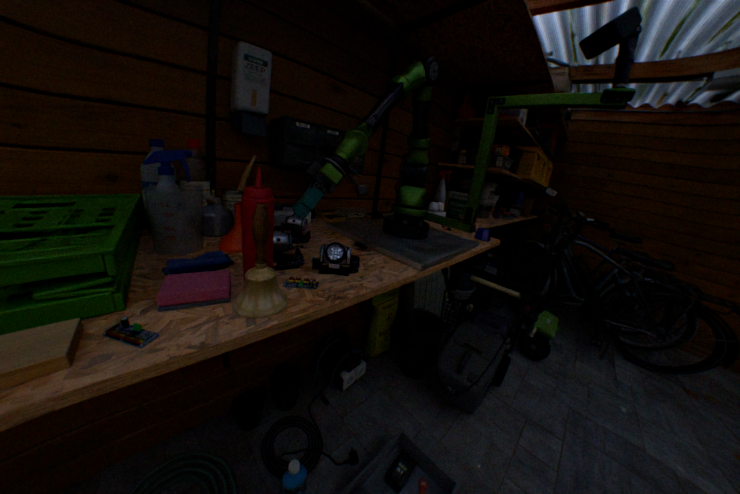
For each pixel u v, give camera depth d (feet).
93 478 2.112
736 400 4.183
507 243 9.454
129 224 1.233
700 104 5.104
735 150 4.809
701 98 4.944
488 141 1.996
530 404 3.953
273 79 2.430
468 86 5.120
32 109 1.316
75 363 0.616
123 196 1.757
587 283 5.713
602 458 2.951
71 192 1.577
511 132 5.023
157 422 2.515
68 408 1.855
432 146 4.884
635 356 5.129
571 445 3.172
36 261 0.654
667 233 6.009
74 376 0.578
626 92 1.231
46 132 1.390
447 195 5.370
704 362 4.090
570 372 4.808
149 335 0.785
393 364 4.674
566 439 3.274
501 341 4.040
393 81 1.766
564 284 8.434
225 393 3.113
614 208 7.059
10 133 1.282
